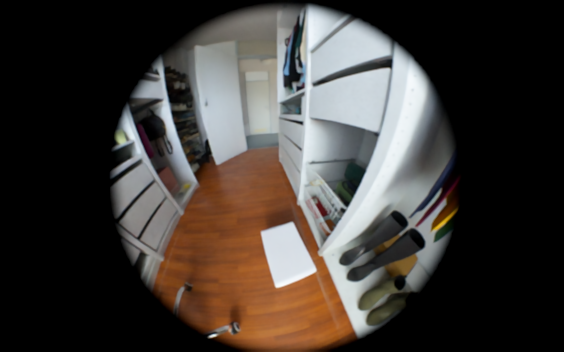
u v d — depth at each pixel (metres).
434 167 0.257
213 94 1.193
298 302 0.371
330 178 0.892
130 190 0.302
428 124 0.159
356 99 0.225
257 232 0.756
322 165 0.787
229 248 0.627
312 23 0.230
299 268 0.384
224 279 0.447
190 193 1.026
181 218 0.773
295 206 0.984
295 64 0.652
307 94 0.479
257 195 1.108
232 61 1.148
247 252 0.619
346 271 0.438
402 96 0.107
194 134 1.439
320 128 0.612
